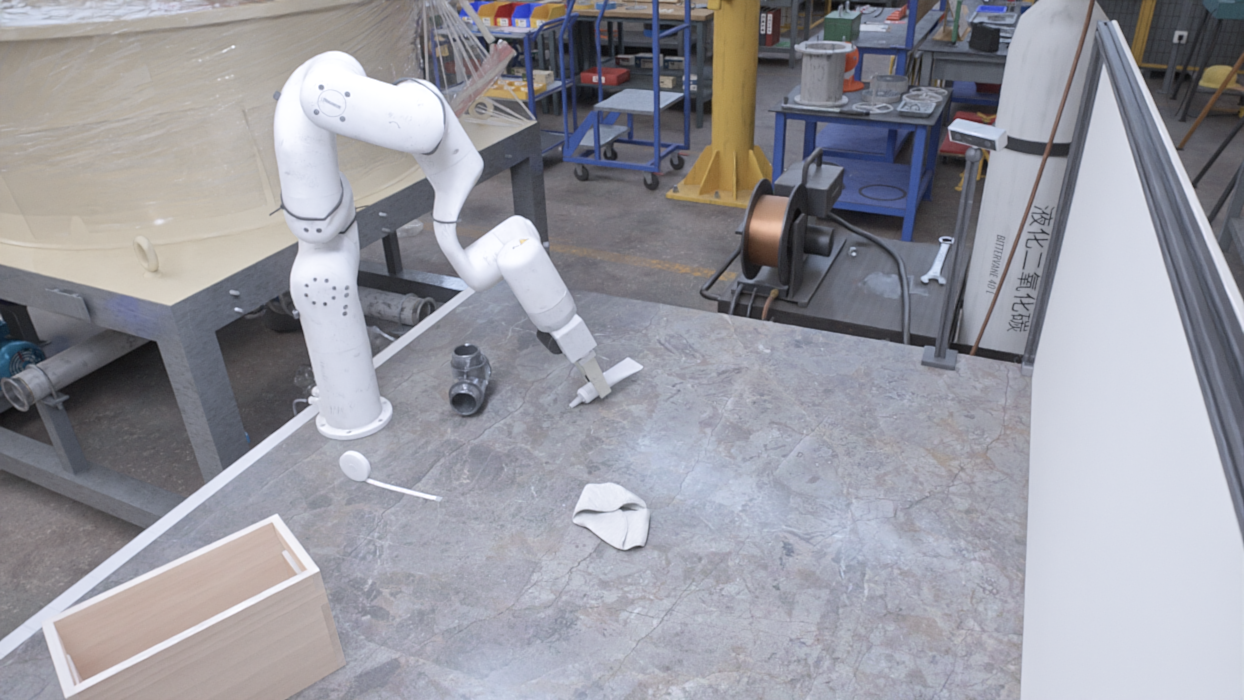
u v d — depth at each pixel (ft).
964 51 14.879
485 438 4.582
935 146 15.333
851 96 14.599
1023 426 4.541
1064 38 6.133
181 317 6.118
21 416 10.199
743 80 15.309
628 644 3.341
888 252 8.417
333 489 4.232
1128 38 23.894
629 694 3.137
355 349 4.448
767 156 18.435
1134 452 2.034
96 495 7.956
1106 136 3.586
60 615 2.871
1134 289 2.401
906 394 4.846
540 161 10.333
